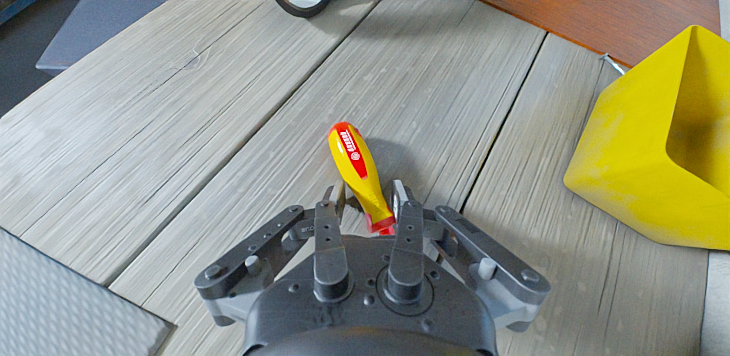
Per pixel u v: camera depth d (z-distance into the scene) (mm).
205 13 231
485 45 235
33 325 132
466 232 94
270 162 178
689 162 187
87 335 132
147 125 184
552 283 157
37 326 132
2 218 154
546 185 183
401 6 250
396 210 133
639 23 254
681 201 128
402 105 204
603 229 172
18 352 127
